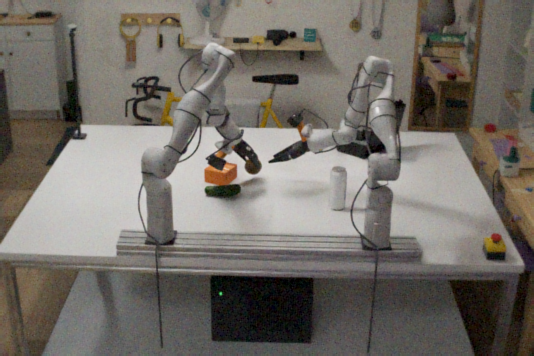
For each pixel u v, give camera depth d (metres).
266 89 4.792
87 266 2.741
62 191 3.176
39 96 6.448
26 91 6.429
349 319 3.532
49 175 3.321
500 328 2.792
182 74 4.755
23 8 6.479
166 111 4.507
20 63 6.328
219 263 2.697
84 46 4.669
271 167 3.426
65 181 3.267
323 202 3.112
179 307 3.606
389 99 2.705
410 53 4.688
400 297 3.701
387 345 3.350
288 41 4.568
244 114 4.502
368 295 3.717
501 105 4.791
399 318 3.539
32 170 5.593
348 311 3.591
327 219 2.978
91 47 4.686
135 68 4.741
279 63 4.723
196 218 2.973
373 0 4.556
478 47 4.666
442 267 2.679
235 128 3.034
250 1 4.566
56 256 2.707
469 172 3.402
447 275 2.711
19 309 2.848
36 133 6.277
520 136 4.231
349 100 2.935
